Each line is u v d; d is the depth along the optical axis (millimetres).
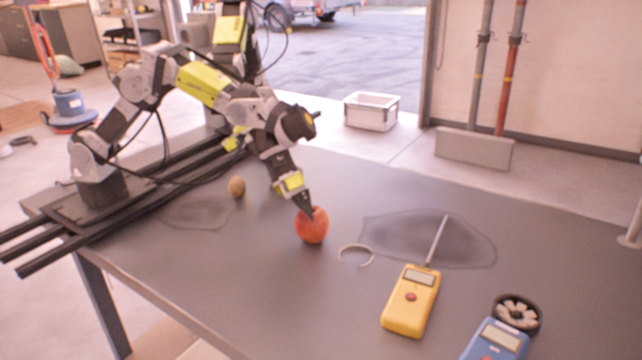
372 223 820
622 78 2507
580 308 602
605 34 2469
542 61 2728
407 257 723
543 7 2600
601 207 2225
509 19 2742
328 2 7555
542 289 639
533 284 650
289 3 7952
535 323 565
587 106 2680
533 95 2846
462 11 2896
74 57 5818
